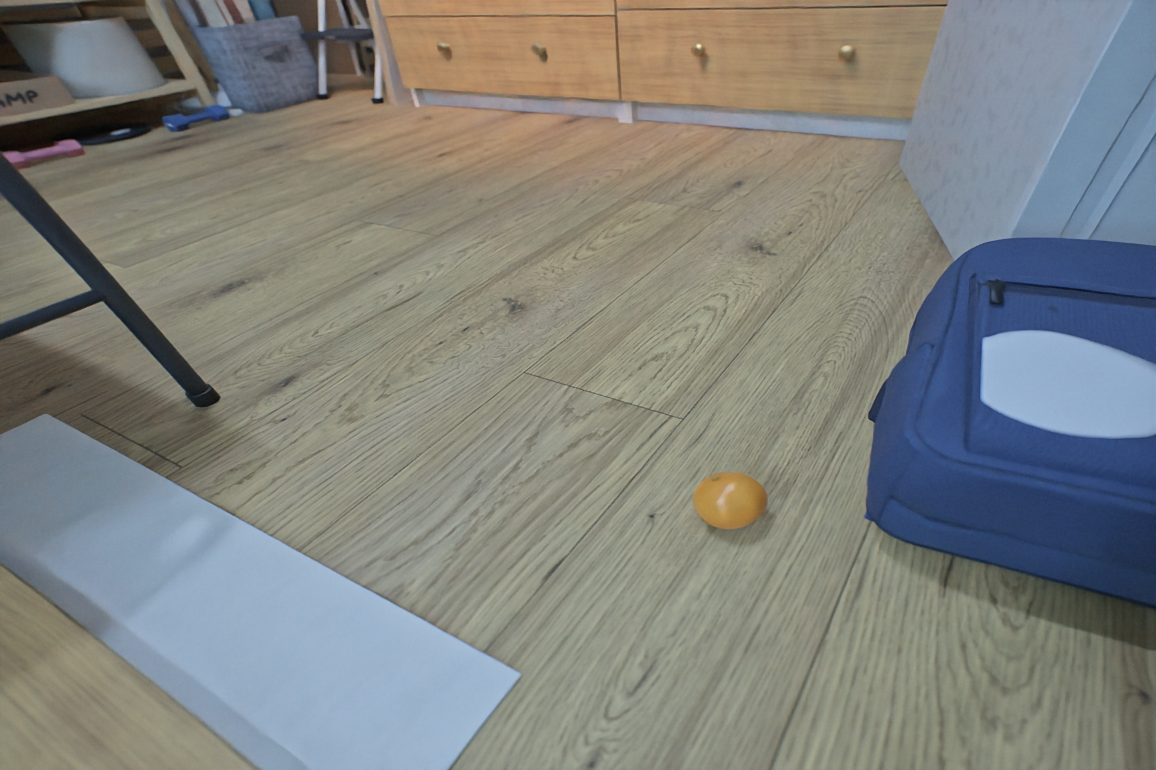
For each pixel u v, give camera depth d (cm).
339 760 39.4
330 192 133.2
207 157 163.2
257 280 99.2
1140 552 37.7
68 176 155.2
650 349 76.3
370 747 39.9
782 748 38.6
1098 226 70.1
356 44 267.3
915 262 91.1
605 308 85.2
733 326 79.5
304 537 54.9
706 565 50.1
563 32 155.2
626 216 111.9
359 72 255.7
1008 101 76.8
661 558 50.9
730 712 40.5
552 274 94.6
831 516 53.4
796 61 134.0
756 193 117.8
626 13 144.4
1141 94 59.4
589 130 162.4
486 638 45.9
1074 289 50.5
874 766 37.6
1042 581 47.1
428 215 118.3
